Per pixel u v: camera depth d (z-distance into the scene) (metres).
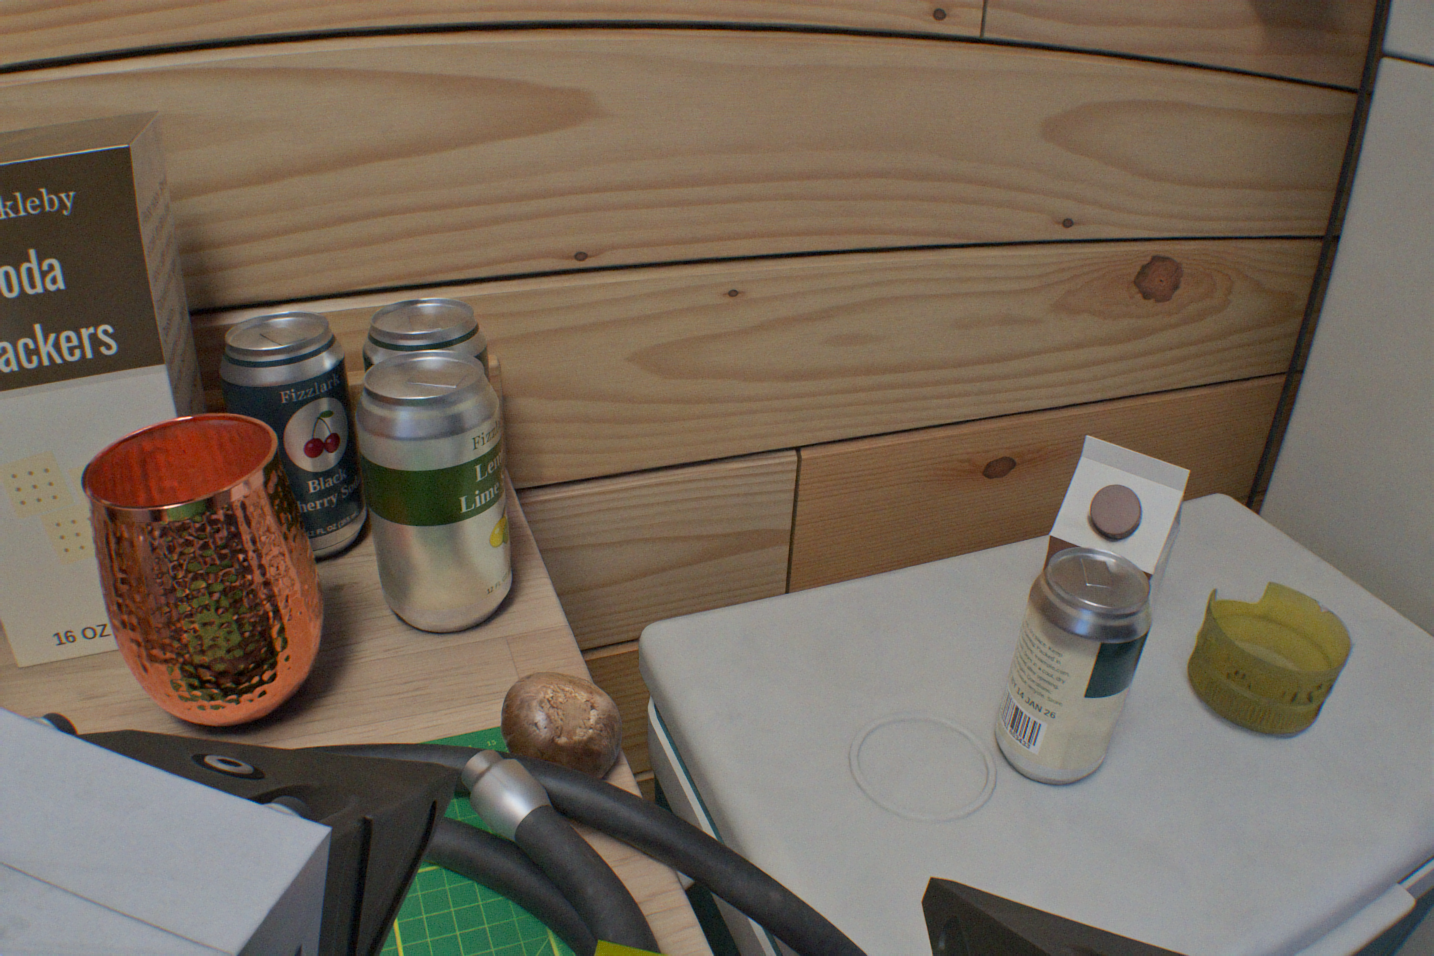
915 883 0.434
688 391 0.652
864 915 0.417
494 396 0.415
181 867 0.066
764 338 0.656
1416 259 0.676
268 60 0.459
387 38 0.481
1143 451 0.871
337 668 0.412
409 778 0.122
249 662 0.340
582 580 0.690
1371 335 0.730
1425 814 0.458
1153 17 0.654
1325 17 0.720
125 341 0.354
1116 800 0.480
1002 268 0.707
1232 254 0.801
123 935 0.055
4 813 0.063
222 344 0.517
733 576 0.743
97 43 0.419
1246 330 0.855
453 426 0.389
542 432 0.624
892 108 0.612
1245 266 0.815
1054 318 0.750
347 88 0.482
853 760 0.504
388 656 0.422
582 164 0.553
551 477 0.642
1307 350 0.912
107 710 0.372
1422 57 0.633
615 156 0.558
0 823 0.062
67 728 0.085
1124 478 0.557
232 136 0.469
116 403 0.362
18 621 0.379
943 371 0.730
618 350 0.618
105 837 0.066
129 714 0.372
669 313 0.620
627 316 0.610
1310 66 0.738
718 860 0.324
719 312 0.633
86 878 0.060
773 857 0.450
